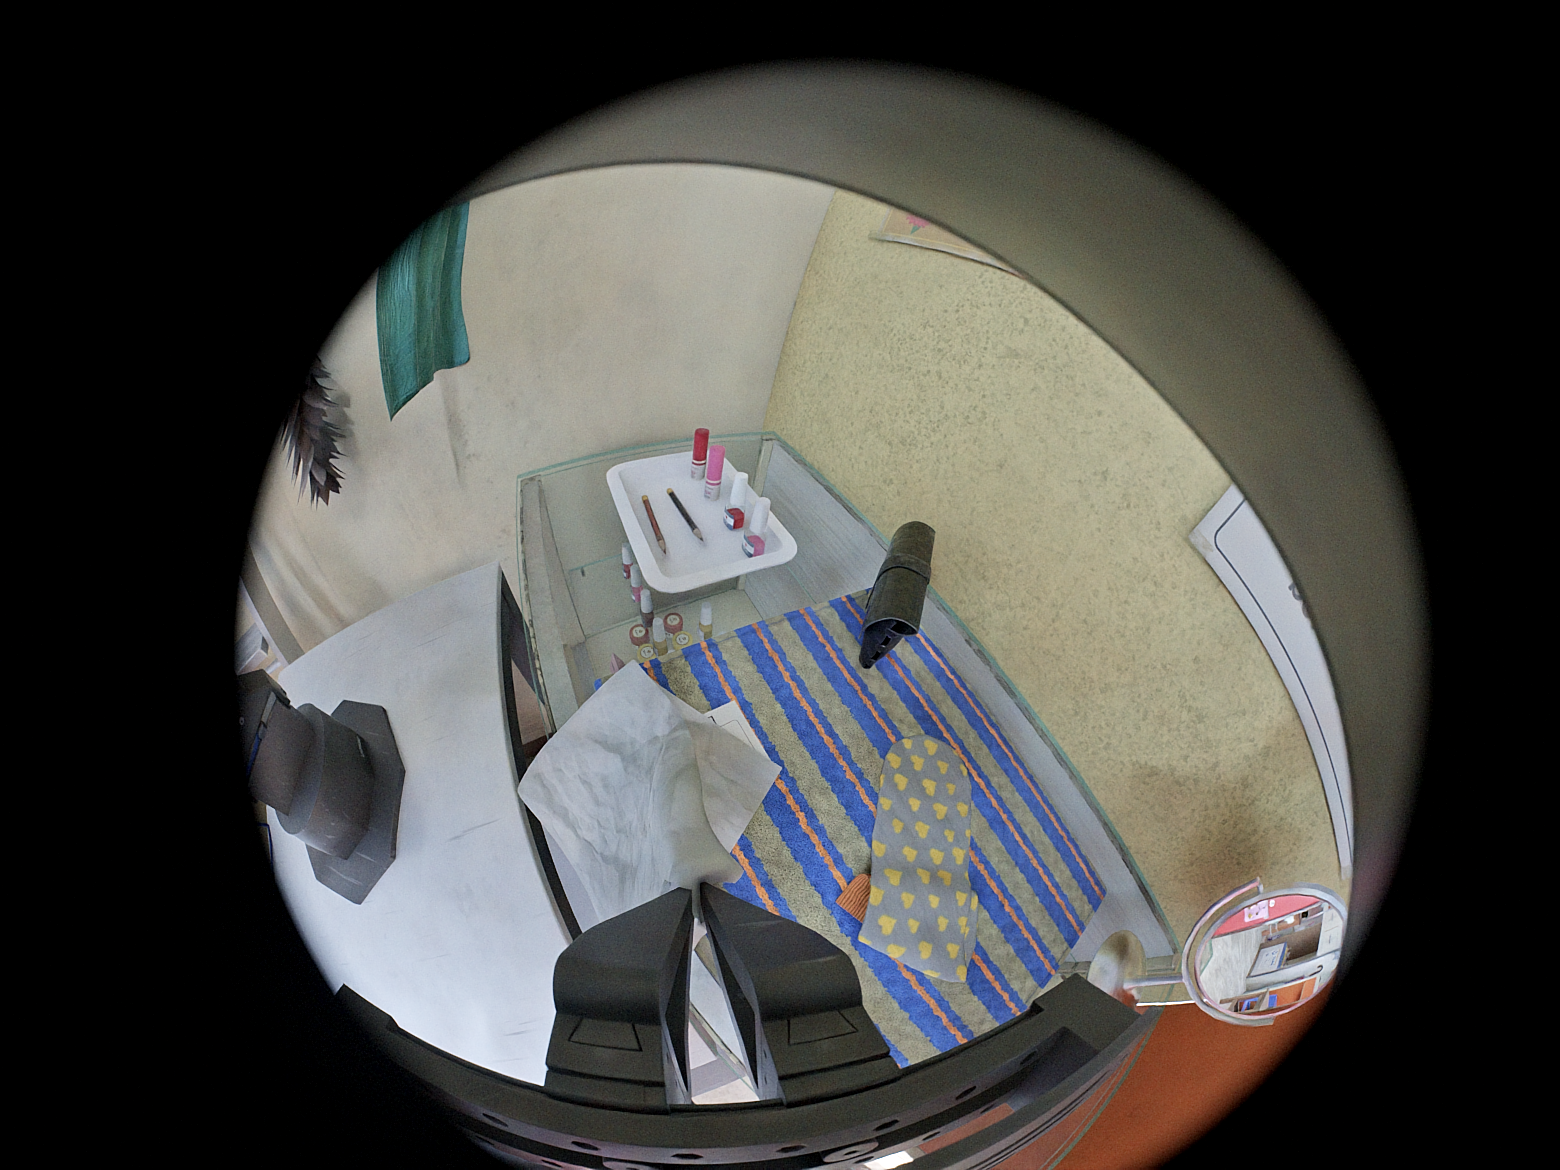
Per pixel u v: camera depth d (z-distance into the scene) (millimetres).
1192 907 256
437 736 210
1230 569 186
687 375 464
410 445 225
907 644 395
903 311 325
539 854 220
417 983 82
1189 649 241
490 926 155
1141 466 225
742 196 229
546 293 219
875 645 332
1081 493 282
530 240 136
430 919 127
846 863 254
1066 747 385
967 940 235
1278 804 168
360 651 192
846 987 51
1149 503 233
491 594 303
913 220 232
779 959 55
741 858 234
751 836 246
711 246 289
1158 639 266
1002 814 313
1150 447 210
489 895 169
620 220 187
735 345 461
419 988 80
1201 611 223
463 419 271
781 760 285
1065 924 260
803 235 326
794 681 328
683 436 558
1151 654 275
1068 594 332
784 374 532
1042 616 365
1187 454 186
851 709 330
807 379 498
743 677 315
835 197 269
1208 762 240
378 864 115
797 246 342
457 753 213
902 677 368
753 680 317
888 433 431
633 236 219
